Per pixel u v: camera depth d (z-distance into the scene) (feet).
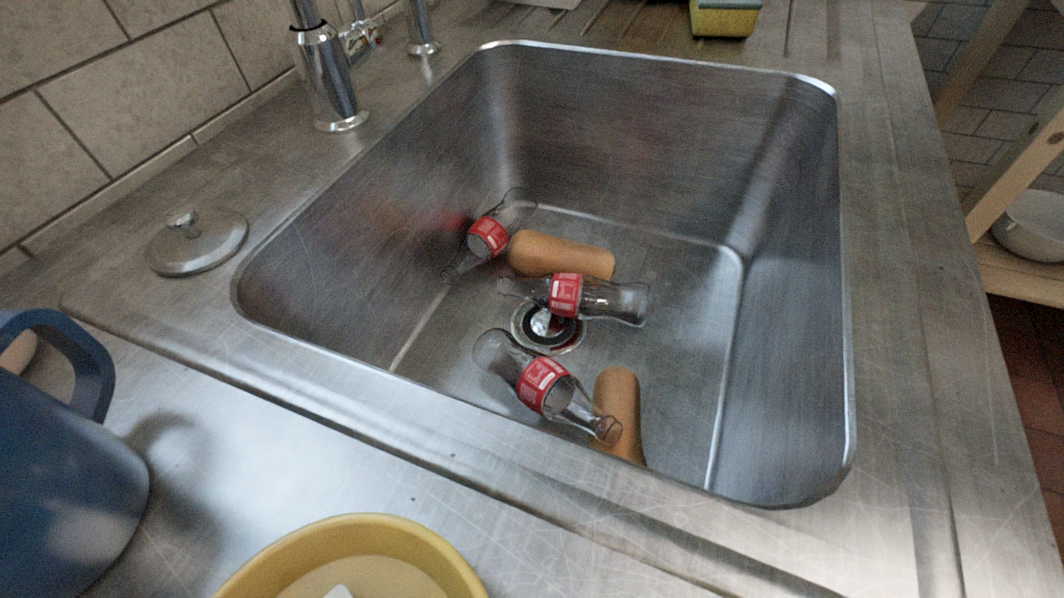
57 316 0.667
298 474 0.727
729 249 1.987
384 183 1.425
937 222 1.024
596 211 2.157
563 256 1.812
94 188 1.173
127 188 1.242
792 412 0.965
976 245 3.638
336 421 0.770
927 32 3.763
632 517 0.654
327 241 1.261
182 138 1.342
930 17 3.691
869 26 1.674
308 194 1.187
